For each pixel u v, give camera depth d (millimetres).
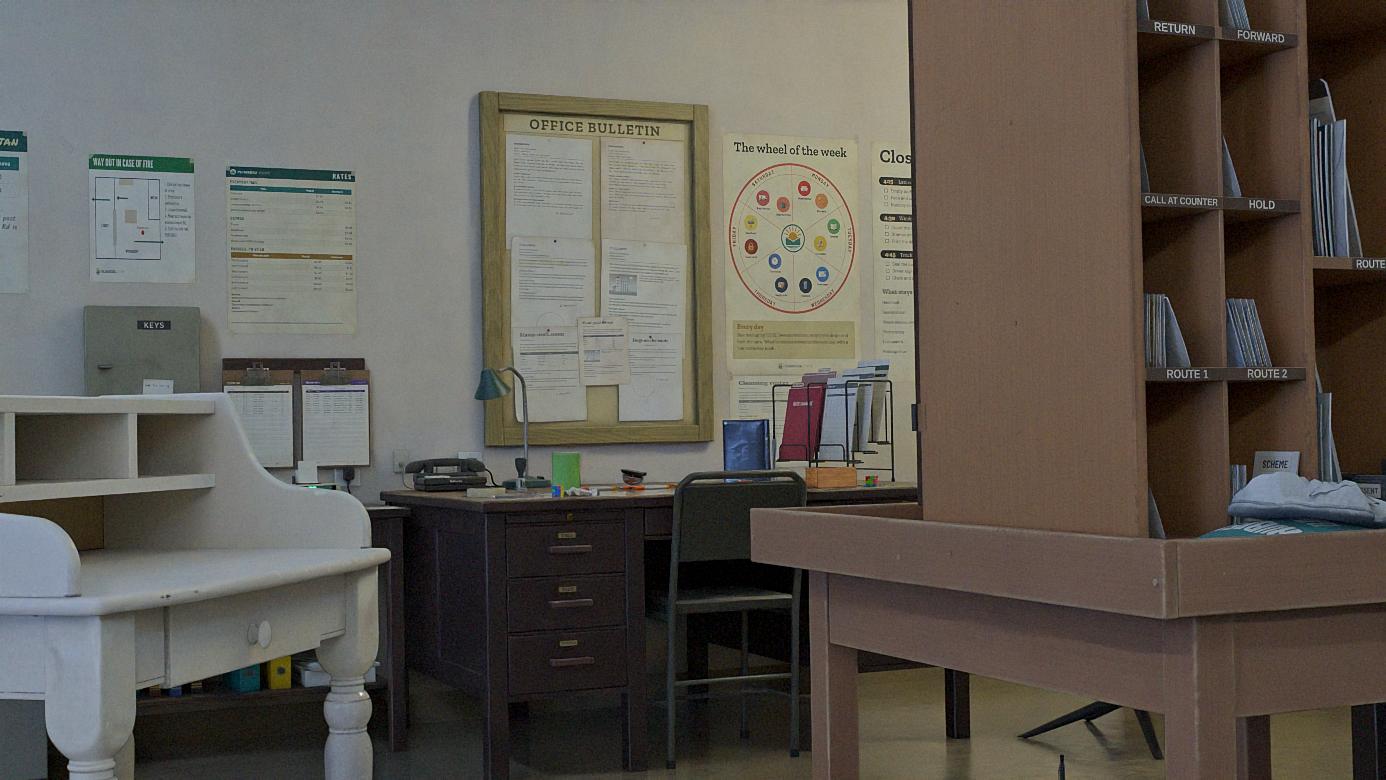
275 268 5777
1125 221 2414
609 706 6207
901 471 6721
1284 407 2566
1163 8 2581
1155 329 2436
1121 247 2423
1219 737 2157
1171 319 2449
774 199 6529
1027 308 2625
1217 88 2481
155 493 3520
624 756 5050
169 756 5400
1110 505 2449
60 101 5522
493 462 6064
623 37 6304
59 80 5523
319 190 5843
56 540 2483
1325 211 2577
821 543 2857
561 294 6161
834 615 2981
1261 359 2510
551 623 4933
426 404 5974
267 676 5451
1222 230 2477
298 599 3111
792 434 6232
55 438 3235
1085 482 2500
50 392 5487
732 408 6436
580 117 6213
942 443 2840
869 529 2715
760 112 6519
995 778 4845
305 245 5819
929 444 2876
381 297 5921
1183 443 2547
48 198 5500
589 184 6217
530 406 6101
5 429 2852
